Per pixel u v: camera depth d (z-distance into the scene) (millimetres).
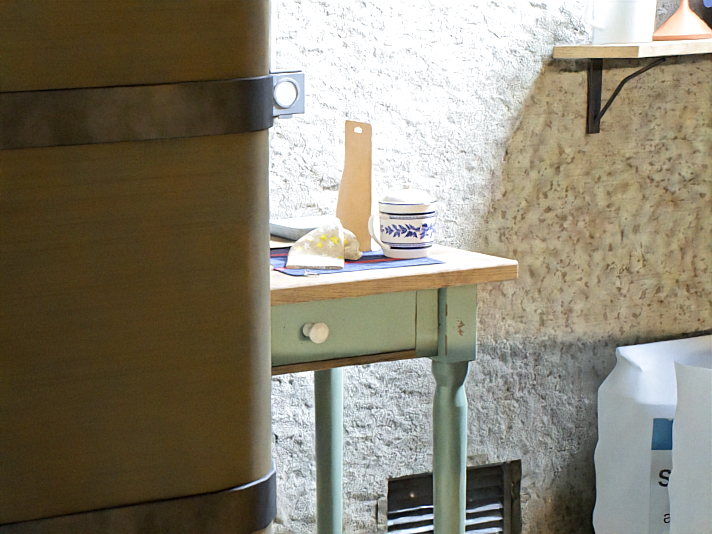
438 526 2395
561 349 2972
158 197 1219
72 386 1220
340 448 2718
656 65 2739
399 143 2775
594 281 2969
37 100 1167
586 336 2985
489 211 2863
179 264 1235
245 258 1267
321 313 2253
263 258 1286
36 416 1214
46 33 1165
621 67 2908
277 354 2239
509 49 2821
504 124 2847
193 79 1213
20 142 1168
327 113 2709
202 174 1229
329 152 2722
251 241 1268
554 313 2953
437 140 2801
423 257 2337
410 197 2314
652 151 2966
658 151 2970
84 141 1185
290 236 2579
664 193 2987
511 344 2930
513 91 2844
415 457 2891
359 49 2713
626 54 2665
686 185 3006
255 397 1295
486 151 2841
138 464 1252
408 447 2882
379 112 2746
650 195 2978
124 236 1214
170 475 1264
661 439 2808
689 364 2753
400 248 2325
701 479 2667
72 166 1190
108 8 1179
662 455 2816
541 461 2991
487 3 2793
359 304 2273
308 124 2699
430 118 2784
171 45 1202
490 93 2827
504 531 3022
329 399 2693
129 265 1220
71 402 1222
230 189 1246
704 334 3076
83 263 1206
